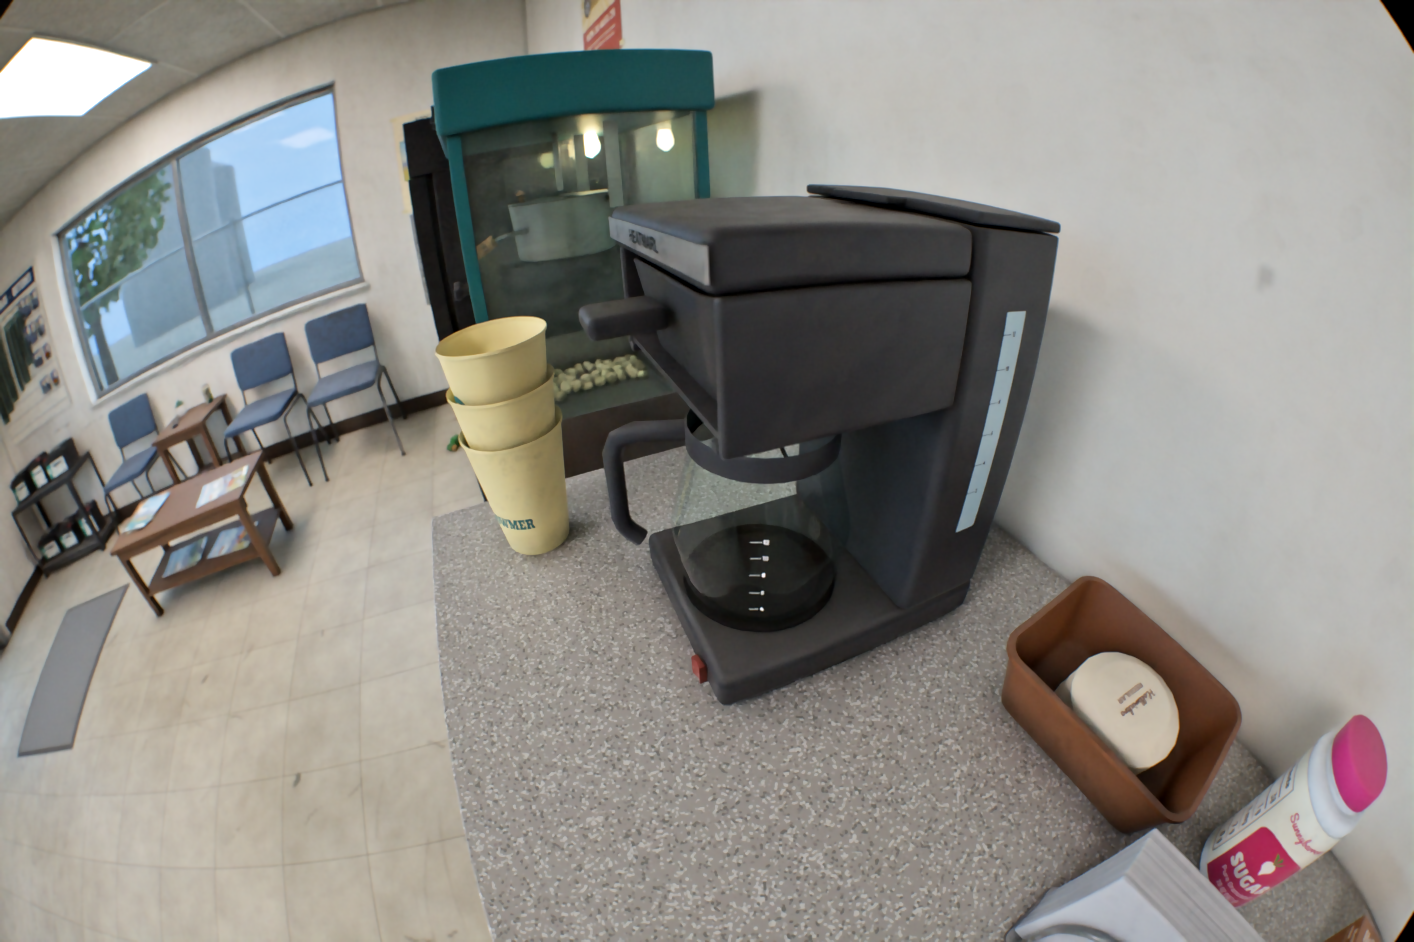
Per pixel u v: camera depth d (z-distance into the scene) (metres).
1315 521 0.187
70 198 1.053
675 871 0.275
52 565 1.615
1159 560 0.348
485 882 0.260
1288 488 0.211
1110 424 0.377
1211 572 0.293
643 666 0.419
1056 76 0.287
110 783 0.769
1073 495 0.435
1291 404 0.198
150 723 1.057
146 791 0.827
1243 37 0.104
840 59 0.512
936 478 0.327
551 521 0.524
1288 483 0.211
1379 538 0.122
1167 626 0.343
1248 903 0.123
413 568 1.851
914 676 0.390
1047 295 0.274
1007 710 0.341
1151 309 0.304
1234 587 0.270
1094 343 0.370
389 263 2.547
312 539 2.011
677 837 0.295
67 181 0.970
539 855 0.282
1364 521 0.138
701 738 0.361
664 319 0.281
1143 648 0.316
